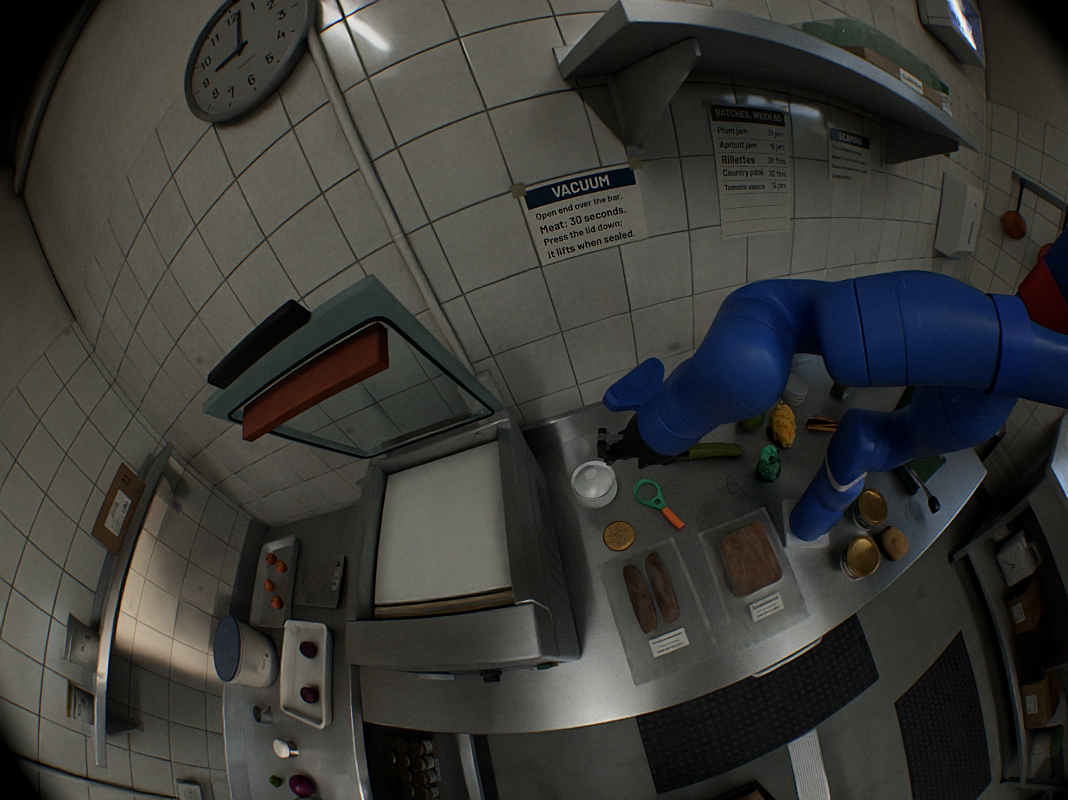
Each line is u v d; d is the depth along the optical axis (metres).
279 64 0.138
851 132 0.318
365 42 0.189
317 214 0.388
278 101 0.204
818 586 0.455
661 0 0.094
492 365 0.700
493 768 0.868
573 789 0.752
